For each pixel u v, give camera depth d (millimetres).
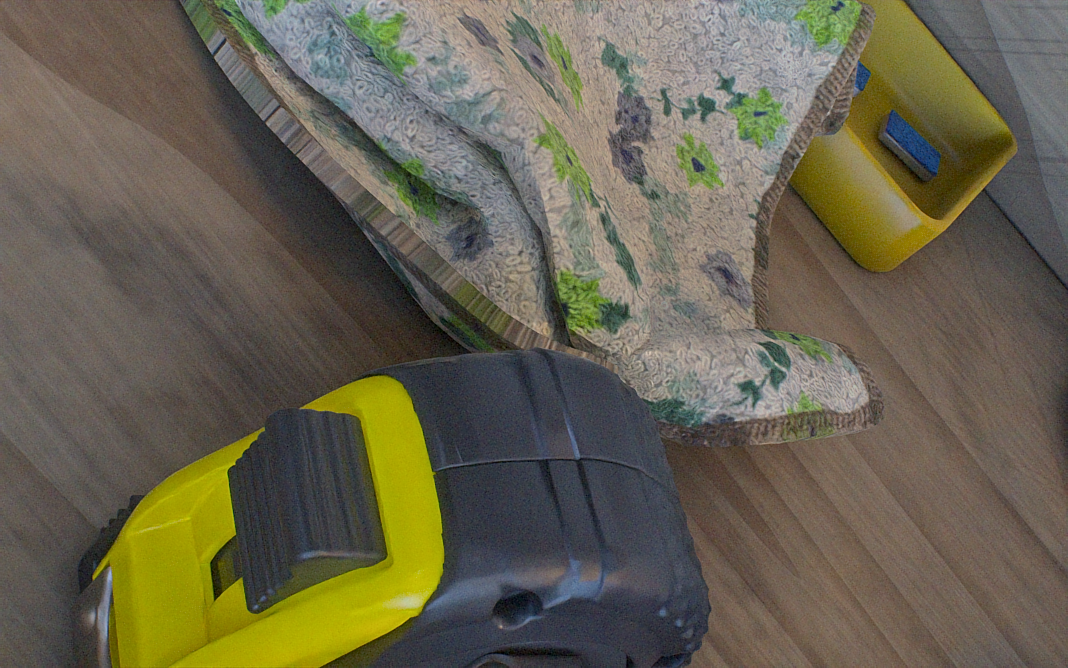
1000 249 434
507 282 261
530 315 264
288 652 164
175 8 271
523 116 254
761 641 276
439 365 173
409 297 268
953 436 360
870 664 293
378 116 264
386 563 162
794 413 275
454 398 170
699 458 294
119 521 191
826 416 280
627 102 333
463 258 266
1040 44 424
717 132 348
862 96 424
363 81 264
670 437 274
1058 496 376
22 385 209
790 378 278
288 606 164
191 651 174
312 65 264
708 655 266
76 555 200
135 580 180
